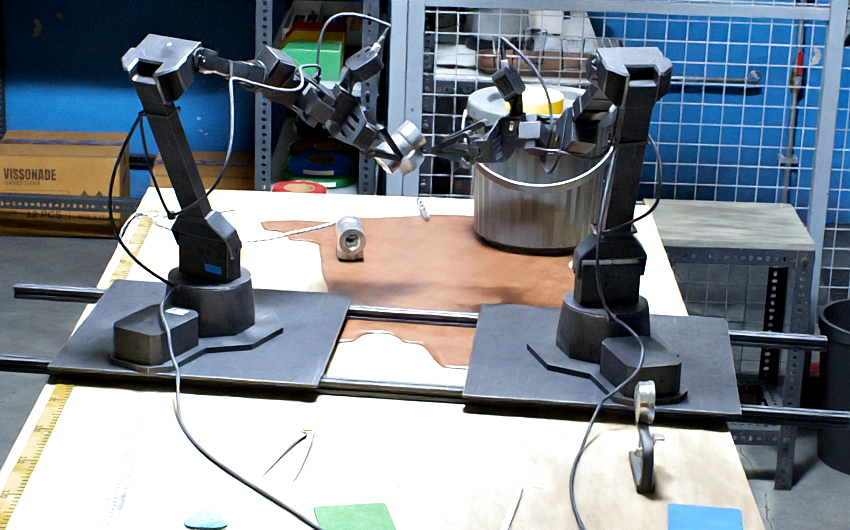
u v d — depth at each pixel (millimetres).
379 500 2342
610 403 2594
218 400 2624
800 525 4298
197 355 2698
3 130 6419
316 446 2489
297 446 2487
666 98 6402
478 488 2385
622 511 2337
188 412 2581
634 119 2584
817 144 4627
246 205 3506
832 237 6392
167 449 2464
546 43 5055
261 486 2368
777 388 5081
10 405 4787
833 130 4614
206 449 2468
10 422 4687
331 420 2572
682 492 2395
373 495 2355
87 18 6331
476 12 4552
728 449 2528
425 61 4636
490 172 3231
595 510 2337
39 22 6336
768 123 6427
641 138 2604
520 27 4558
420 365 2776
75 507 2294
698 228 4367
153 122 2625
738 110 6413
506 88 2886
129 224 3427
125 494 2330
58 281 5691
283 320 2857
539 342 2782
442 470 2432
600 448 2516
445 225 3425
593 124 2800
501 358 2740
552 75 4686
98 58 6373
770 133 6437
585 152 2830
